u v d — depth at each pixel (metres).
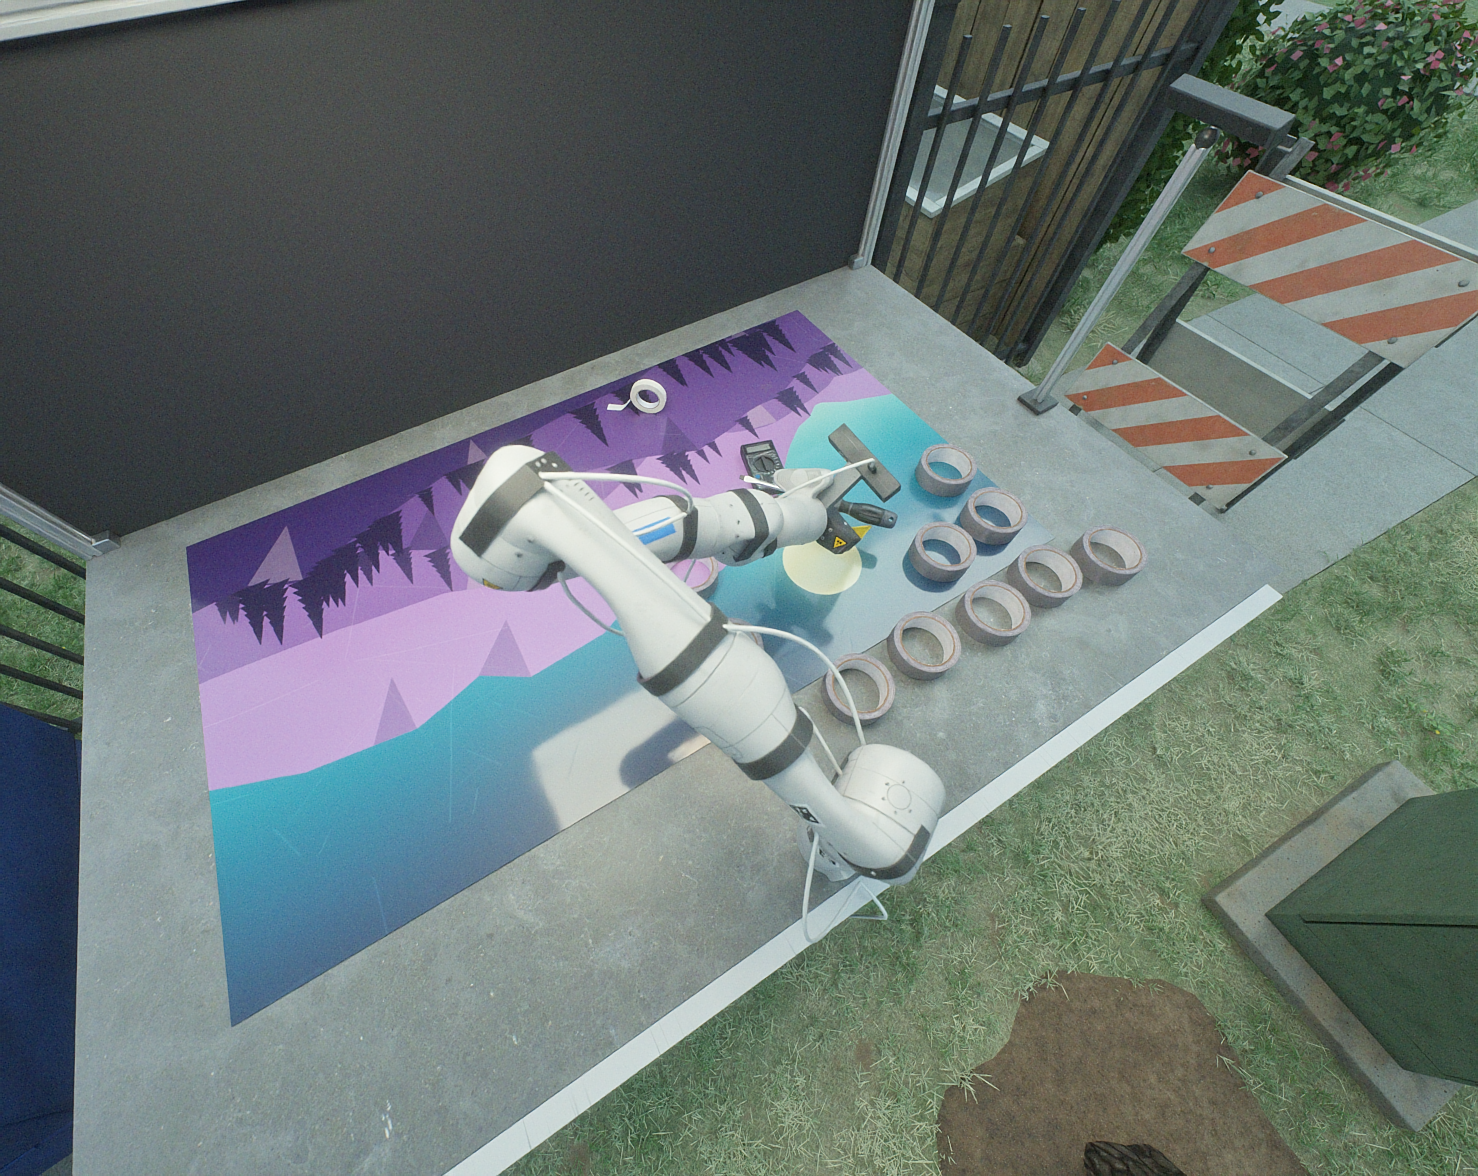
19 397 0.830
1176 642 0.895
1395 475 2.155
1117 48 1.784
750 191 1.180
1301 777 1.600
